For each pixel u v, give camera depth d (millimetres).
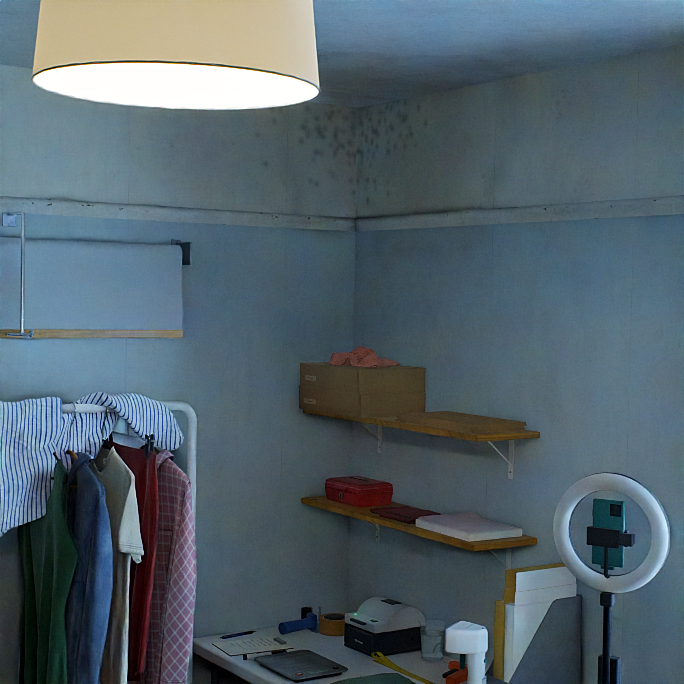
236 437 4166
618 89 3370
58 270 3732
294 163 4244
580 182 3486
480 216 3814
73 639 3404
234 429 4161
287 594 4298
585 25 2998
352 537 4413
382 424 3864
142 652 3537
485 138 3818
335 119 4326
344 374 3968
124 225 3921
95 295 3798
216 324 4109
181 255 3947
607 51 3305
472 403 3871
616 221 3375
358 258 4378
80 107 3828
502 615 3339
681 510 3195
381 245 4265
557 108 3561
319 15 2945
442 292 3992
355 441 4396
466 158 3893
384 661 3838
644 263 3294
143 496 3555
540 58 3417
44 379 3801
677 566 3206
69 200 3810
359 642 3933
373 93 4061
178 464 4055
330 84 3904
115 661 3467
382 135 4259
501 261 3759
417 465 4102
